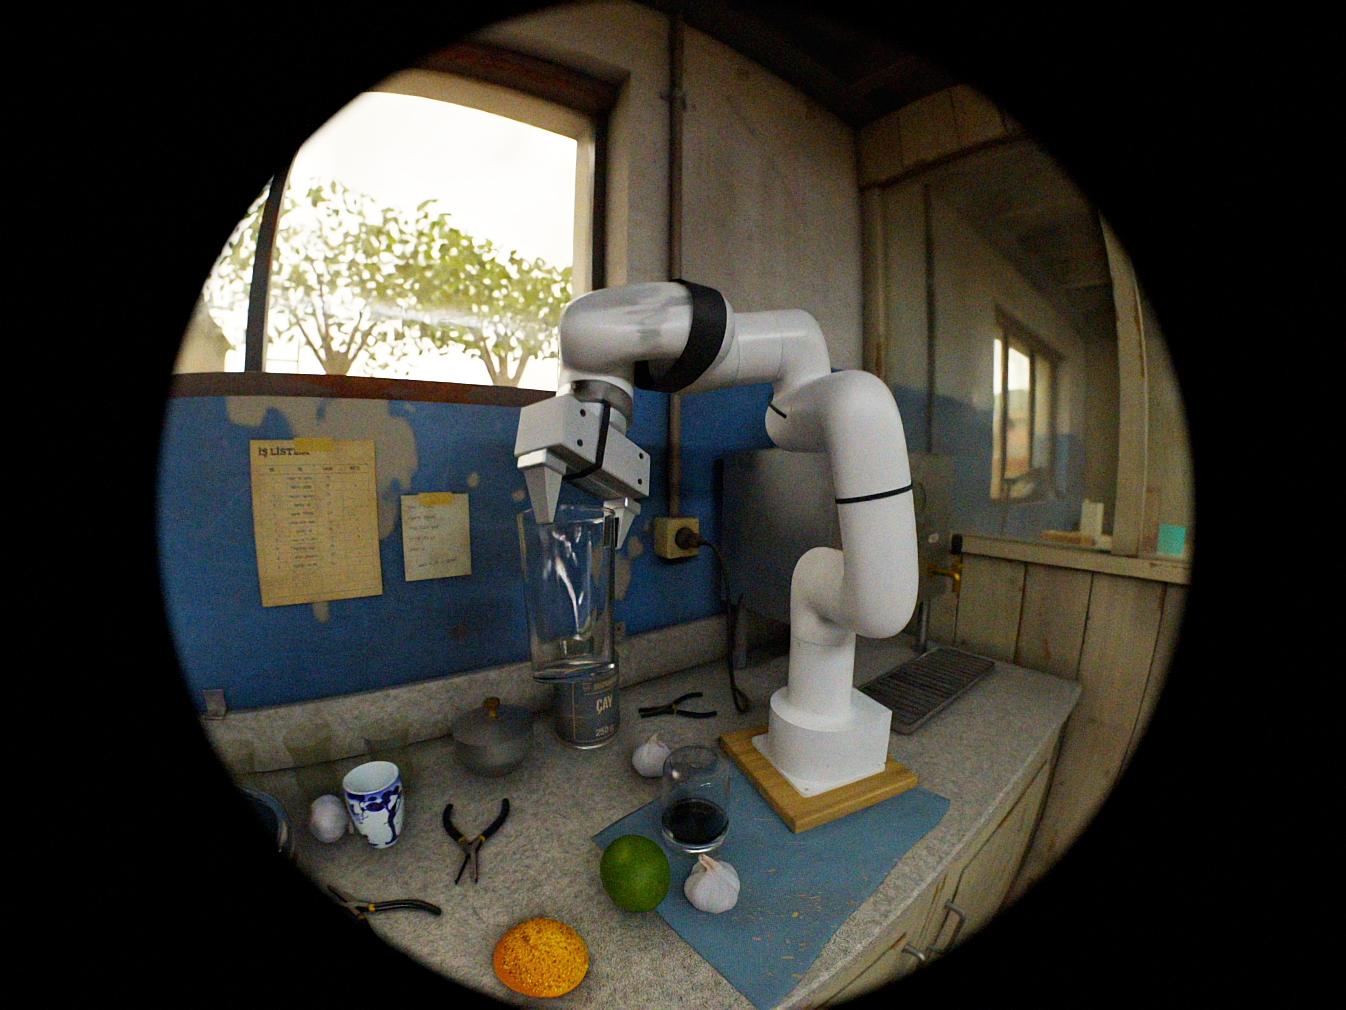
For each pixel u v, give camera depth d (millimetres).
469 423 645
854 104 1002
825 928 345
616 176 784
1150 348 2397
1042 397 2652
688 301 407
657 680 841
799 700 548
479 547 667
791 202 984
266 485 503
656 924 357
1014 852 728
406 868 394
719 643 933
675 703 746
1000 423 2100
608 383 424
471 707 655
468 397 688
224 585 483
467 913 352
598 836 461
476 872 397
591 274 825
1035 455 2713
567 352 406
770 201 946
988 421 1713
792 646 561
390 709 590
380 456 581
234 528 487
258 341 546
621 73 733
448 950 308
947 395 1481
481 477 661
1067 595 805
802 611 544
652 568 849
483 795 518
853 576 428
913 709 694
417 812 477
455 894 372
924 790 521
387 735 588
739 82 871
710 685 823
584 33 667
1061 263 1929
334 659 564
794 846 447
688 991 291
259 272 532
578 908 371
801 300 1024
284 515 517
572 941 310
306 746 528
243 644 498
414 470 608
